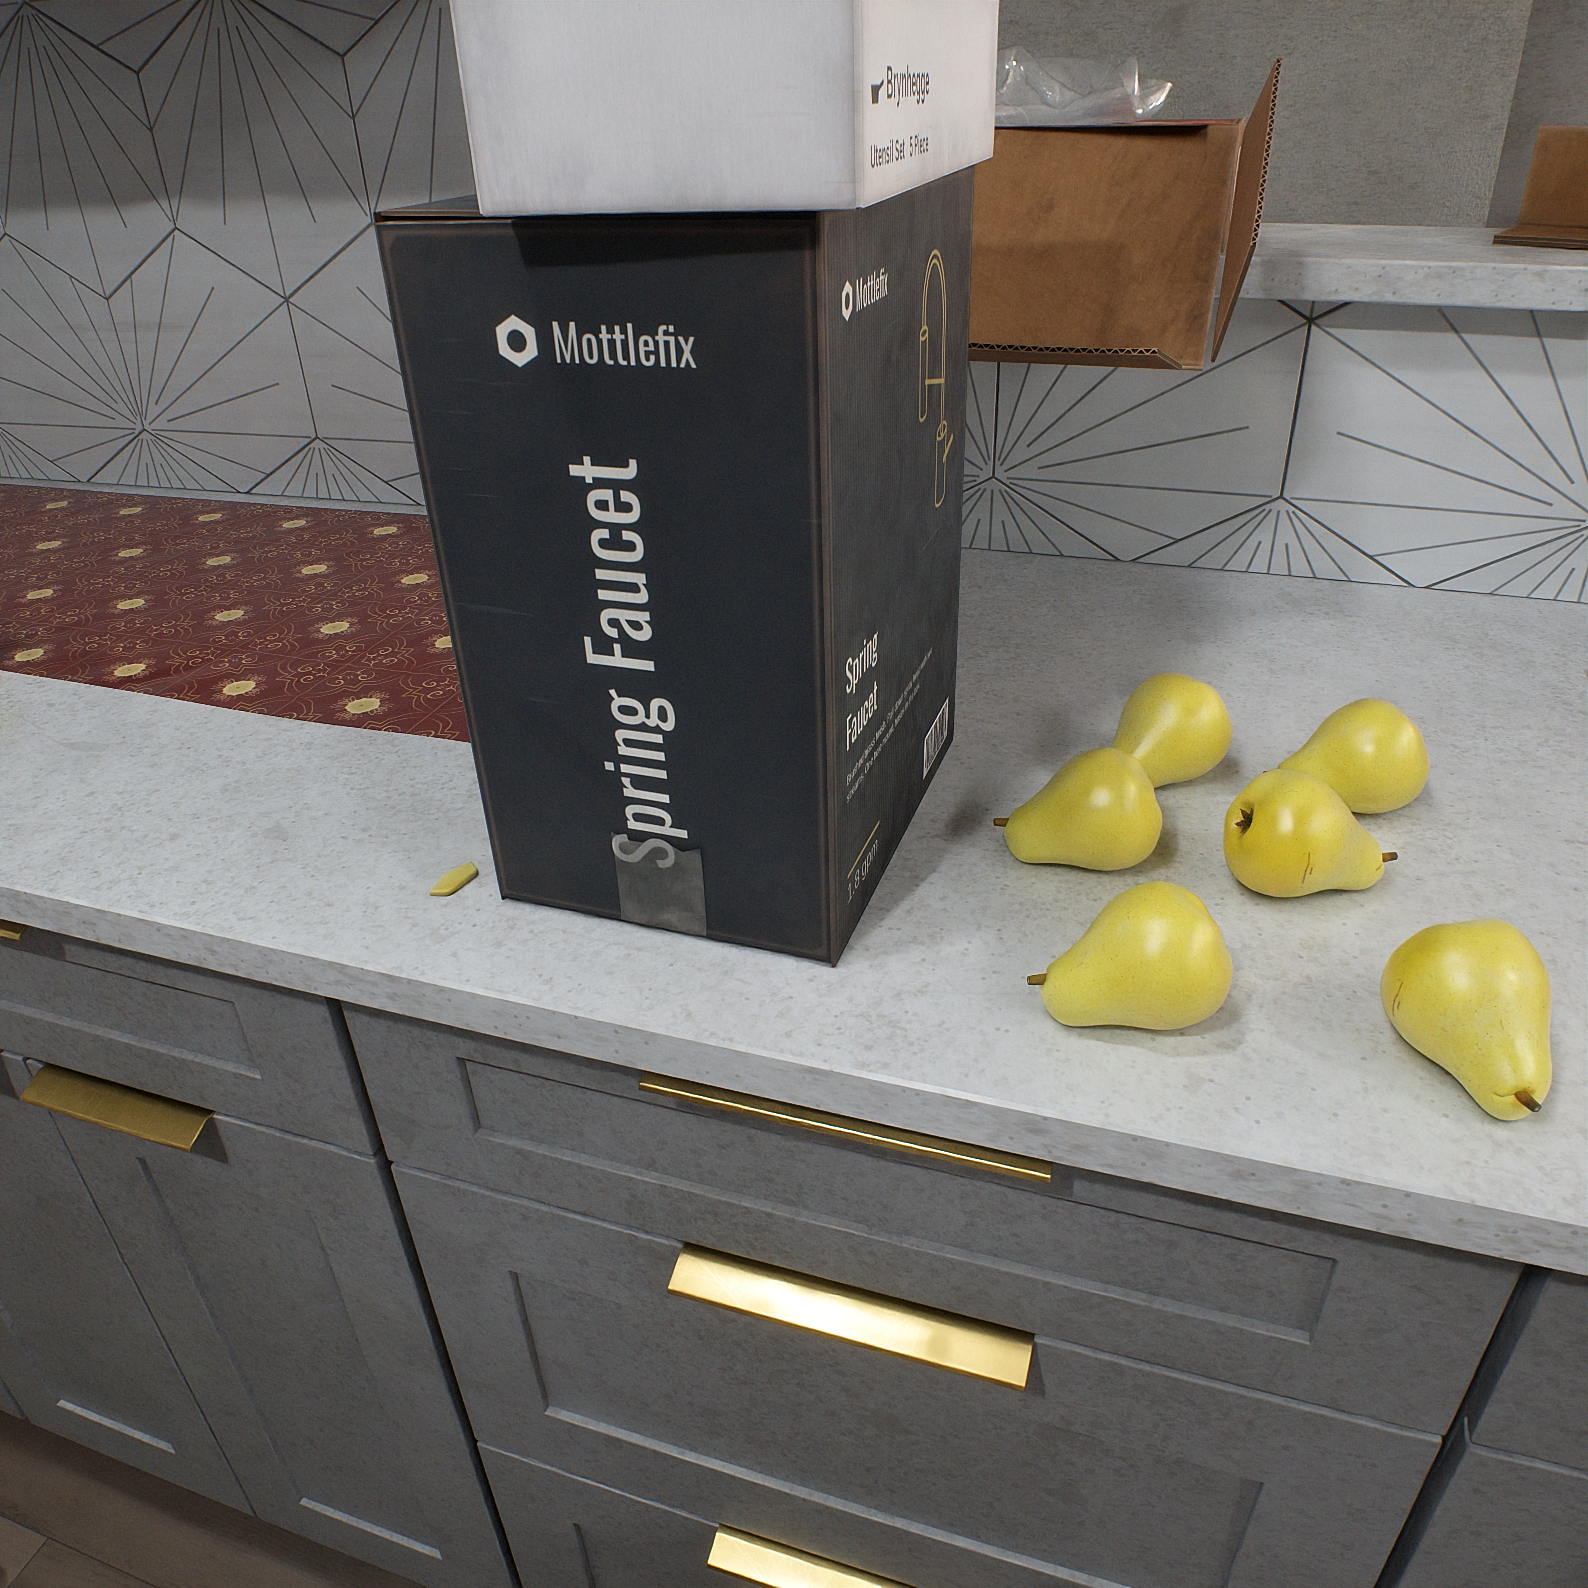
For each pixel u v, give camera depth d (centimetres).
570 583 53.2
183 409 130.9
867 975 58.9
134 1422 115.1
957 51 51.6
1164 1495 67.3
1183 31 190.2
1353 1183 47.4
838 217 43.6
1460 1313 52.6
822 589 49.2
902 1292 64.5
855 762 56.9
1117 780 61.9
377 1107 71.8
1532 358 88.0
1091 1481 68.8
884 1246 63.0
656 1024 56.4
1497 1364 54.6
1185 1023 52.5
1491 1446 56.2
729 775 55.6
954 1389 67.4
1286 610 95.7
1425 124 185.9
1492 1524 58.9
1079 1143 51.1
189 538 120.8
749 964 59.9
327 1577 121.6
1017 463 104.7
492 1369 83.8
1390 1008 51.6
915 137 46.0
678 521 49.8
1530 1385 53.5
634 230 44.4
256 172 113.8
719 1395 77.0
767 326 44.5
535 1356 81.8
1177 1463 65.4
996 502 107.0
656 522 50.2
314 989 63.2
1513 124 208.7
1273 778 61.3
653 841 59.3
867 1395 71.6
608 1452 84.5
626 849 60.2
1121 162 85.3
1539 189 94.2
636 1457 83.5
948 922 62.3
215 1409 104.6
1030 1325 62.5
